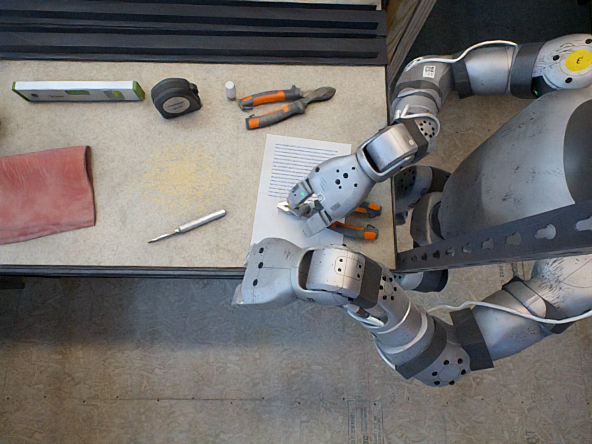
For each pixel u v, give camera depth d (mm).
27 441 1303
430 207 740
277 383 1368
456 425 1353
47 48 647
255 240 600
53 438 1307
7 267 580
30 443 1302
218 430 1328
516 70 448
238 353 1388
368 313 330
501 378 1394
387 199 622
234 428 1330
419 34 1724
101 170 620
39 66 660
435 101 472
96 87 610
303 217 611
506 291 393
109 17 668
